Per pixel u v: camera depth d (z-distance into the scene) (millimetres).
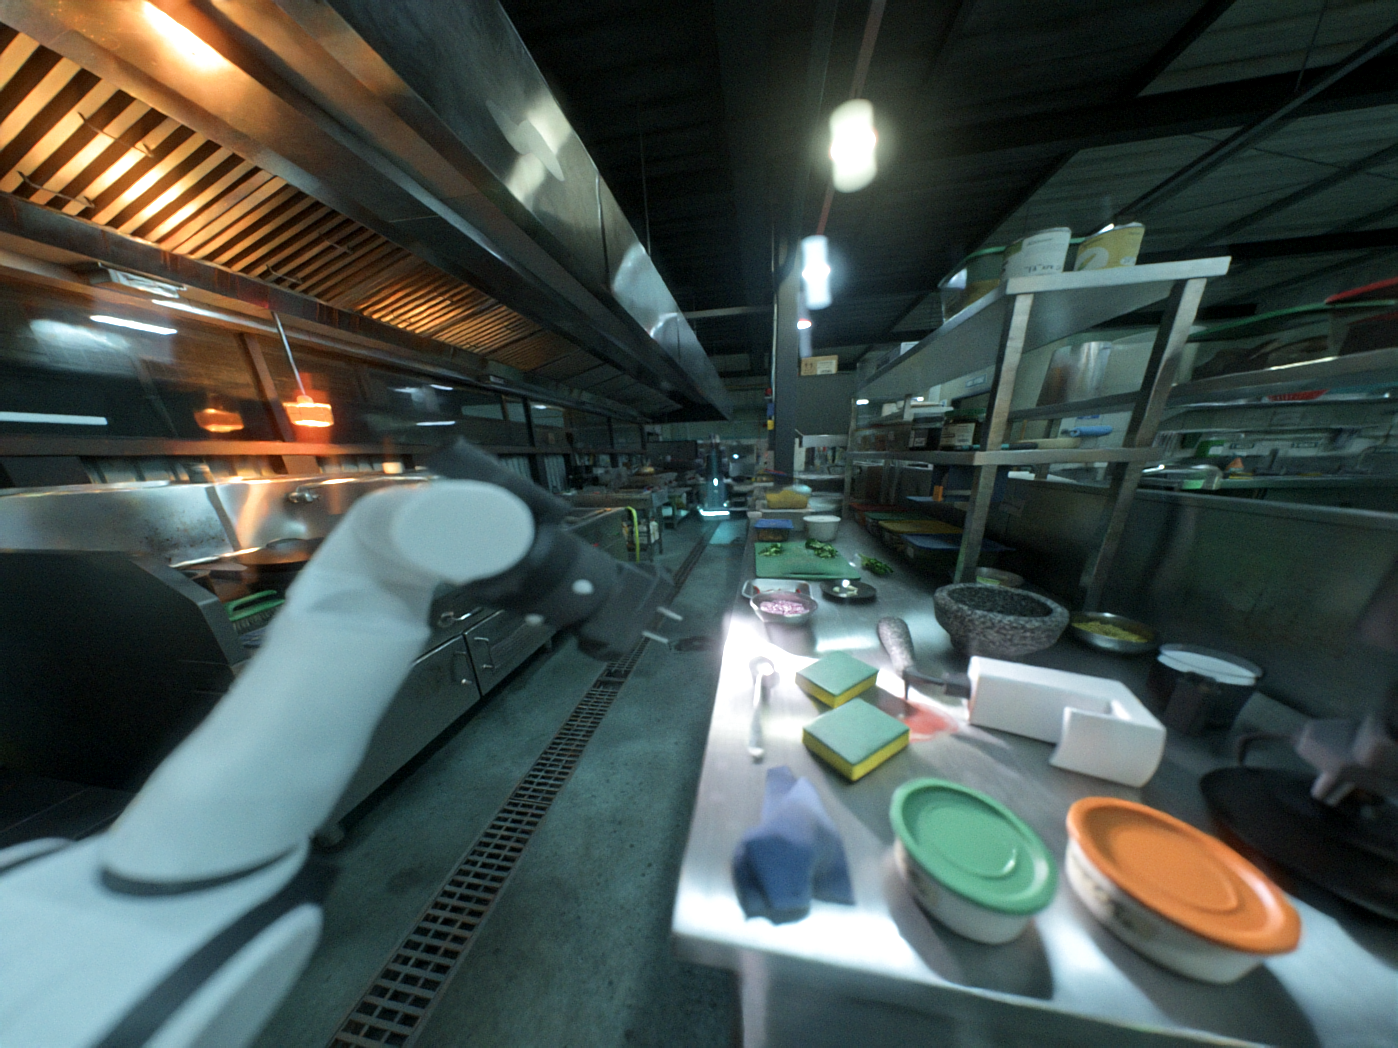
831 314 4992
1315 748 273
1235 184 2676
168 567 712
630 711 1506
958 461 728
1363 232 3219
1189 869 258
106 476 1368
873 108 1992
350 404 4379
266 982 151
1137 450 629
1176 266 548
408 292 1800
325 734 182
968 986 240
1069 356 975
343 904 874
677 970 745
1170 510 633
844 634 703
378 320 1936
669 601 2631
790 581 955
